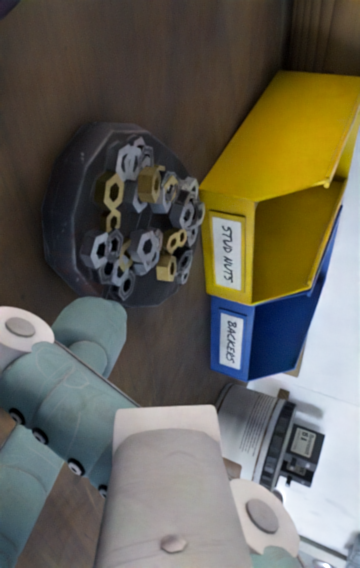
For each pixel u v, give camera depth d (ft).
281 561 0.205
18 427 0.346
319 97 1.211
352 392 2.387
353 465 2.822
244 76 1.086
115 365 0.847
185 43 0.770
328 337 2.206
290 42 1.373
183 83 0.802
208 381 1.554
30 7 0.452
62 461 0.344
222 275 1.161
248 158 1.052
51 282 0.601
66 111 0.541
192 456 0.165
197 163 0.957
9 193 0.491
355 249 1.823
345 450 2.756
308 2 1.285
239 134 1.127
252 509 0.226
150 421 0.198
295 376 2.391
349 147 1.418
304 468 2.557
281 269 1.282
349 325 2.097
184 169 0.788
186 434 0.182
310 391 2.537
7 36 0.436
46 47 0.485
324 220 1.401
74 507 0.844
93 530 0.957
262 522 0.222
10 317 0.265
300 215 1.428
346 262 1.882
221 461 0.172
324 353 2.291
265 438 1.630
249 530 0.215
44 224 0.548
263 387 2.710
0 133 0.459
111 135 0.558
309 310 1.722
